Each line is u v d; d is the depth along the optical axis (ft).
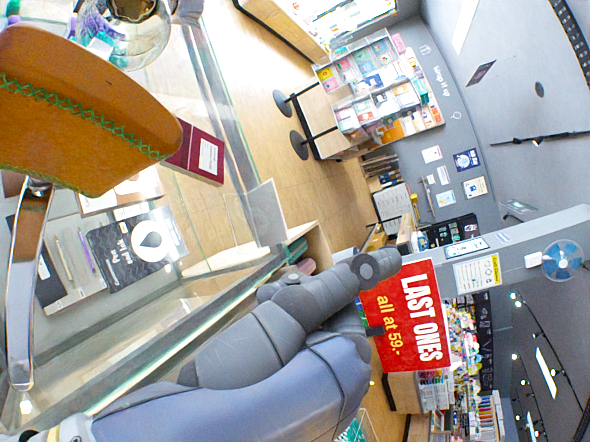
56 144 0.259
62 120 0.220
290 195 8.027
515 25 5.150
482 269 6.257
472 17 7.695
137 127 0.284
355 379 0.251
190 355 0.907
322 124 10.114
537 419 9.890
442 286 6.957
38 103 0.175
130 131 0.283
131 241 1.389
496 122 11.184
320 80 8.200
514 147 9.979
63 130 0.238
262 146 7.352
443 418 12.876
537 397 10.473
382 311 1.945
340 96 9.441
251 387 0.213
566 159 5.664
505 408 17.651
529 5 3.869
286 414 0.205
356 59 7.434
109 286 1.224
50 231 1.354
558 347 8.043
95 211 1.222
